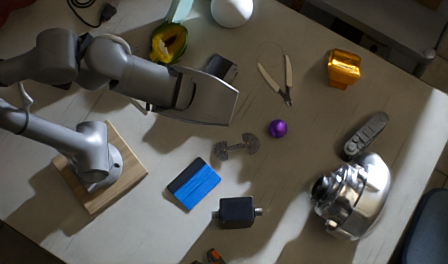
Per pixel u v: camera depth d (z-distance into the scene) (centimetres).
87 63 111.6
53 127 138.4
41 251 230.5
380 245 159.6
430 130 169.5
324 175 156.3
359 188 148.6
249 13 171.1
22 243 231.0
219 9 169.1
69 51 109.2
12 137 164.4
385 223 161.4
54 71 108.0
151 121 167.2
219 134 166.9
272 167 164.7
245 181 163.4
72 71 109.1
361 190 148.3
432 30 174.2
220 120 121.2
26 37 173.3
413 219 194.6
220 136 166.7
